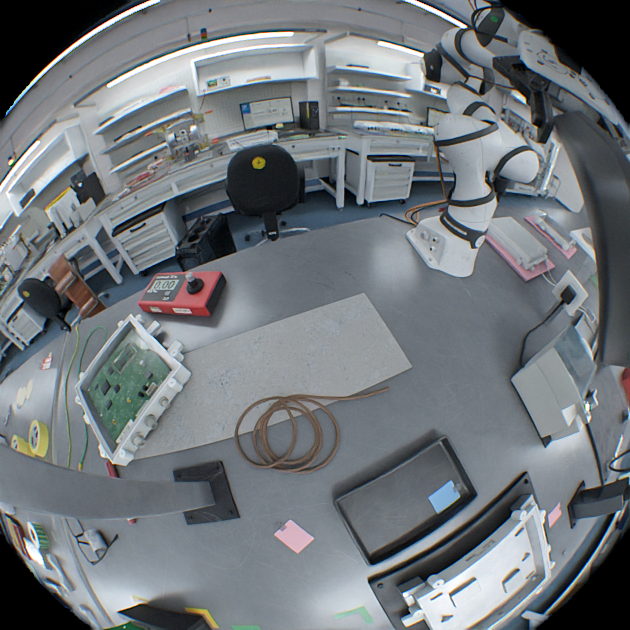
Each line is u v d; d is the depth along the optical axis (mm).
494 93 1506
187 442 329
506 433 300
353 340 430
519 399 330
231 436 338
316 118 1692
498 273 530
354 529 247
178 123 1109
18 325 1214
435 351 409
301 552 231
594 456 188
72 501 61
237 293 517
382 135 1674
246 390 383
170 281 500
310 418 350
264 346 431
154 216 1509
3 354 1369
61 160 914
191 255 2027
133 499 127
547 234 689
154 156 1598
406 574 184
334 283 518
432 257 548
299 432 344
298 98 1730
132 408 333
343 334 438
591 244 237
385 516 255
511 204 2797
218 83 1137
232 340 442
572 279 297
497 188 1834
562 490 187
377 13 646
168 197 1508
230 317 479
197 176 1486
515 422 307
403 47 952
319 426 343
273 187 1271
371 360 405
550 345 272
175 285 489
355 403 366
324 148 1698
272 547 236
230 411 362
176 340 422
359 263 554
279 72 1372
